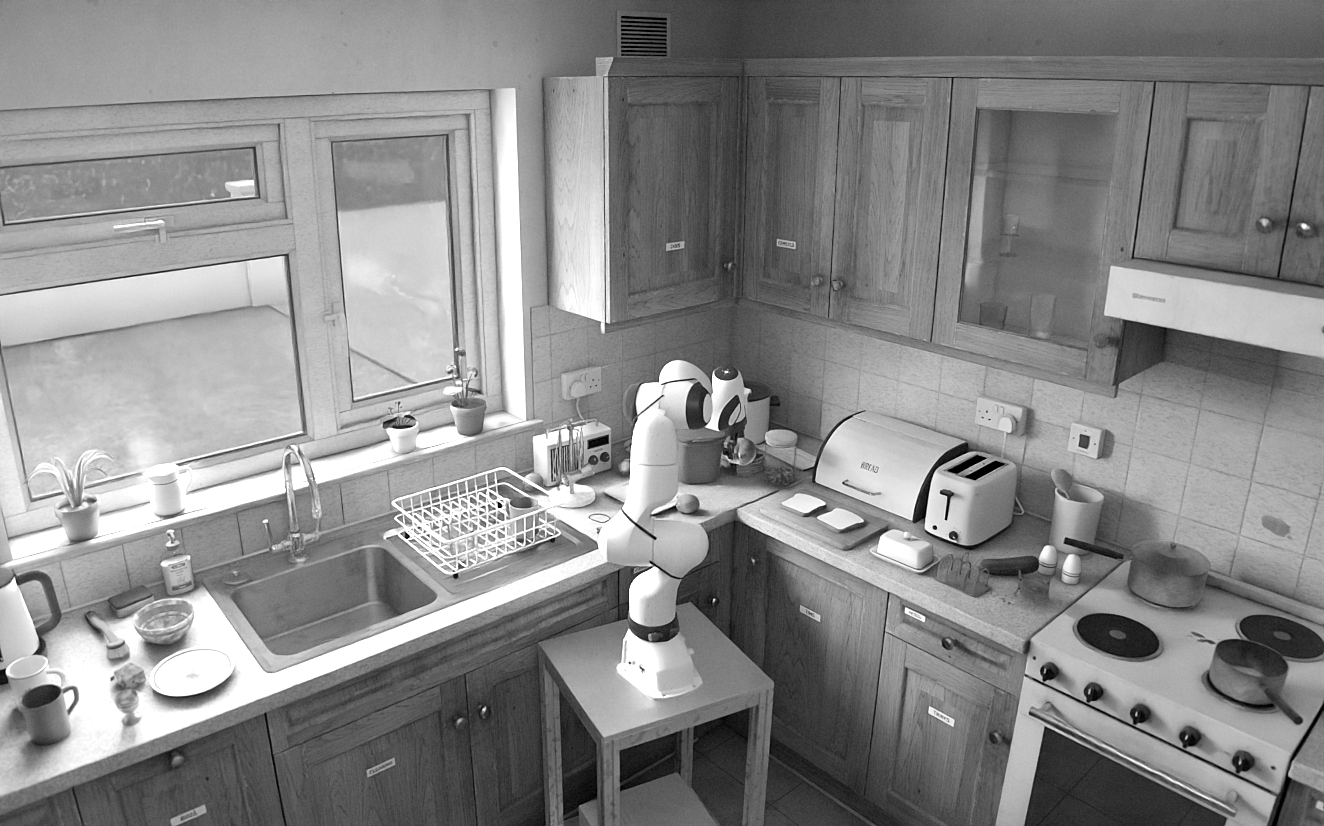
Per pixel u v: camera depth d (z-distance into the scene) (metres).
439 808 2.303
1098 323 2.084
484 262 2.900
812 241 2.715
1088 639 2.003
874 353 2.985
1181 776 1.792
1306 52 1.896
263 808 1.969
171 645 2.043
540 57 2.705
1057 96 2.059
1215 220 1.846
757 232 2.877
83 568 2.179
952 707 2.270
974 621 2.130
